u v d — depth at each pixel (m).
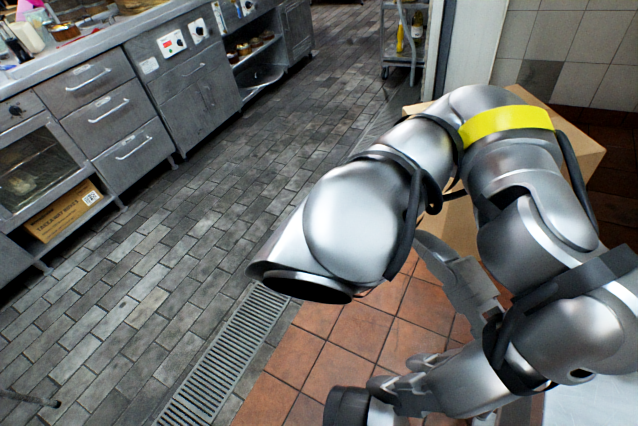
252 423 1.121
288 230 0.183
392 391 0.288
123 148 1.842
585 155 1.057
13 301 1.649
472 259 0.254
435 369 0.243
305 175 2.009
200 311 1.454
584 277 0.166
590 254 0.180
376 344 1.244
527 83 1.974
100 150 1.739
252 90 2.683
